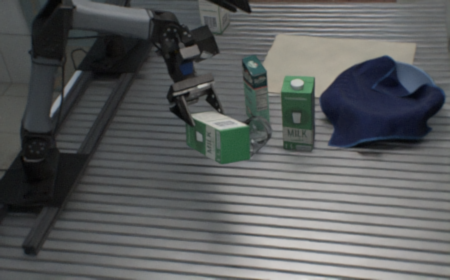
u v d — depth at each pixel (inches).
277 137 68.03
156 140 69.39
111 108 72.53
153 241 58.32
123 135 70.57
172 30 57.51
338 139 66.62
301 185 62.12
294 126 64.25
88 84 78.33
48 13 56.82
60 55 55.72
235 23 87.28
